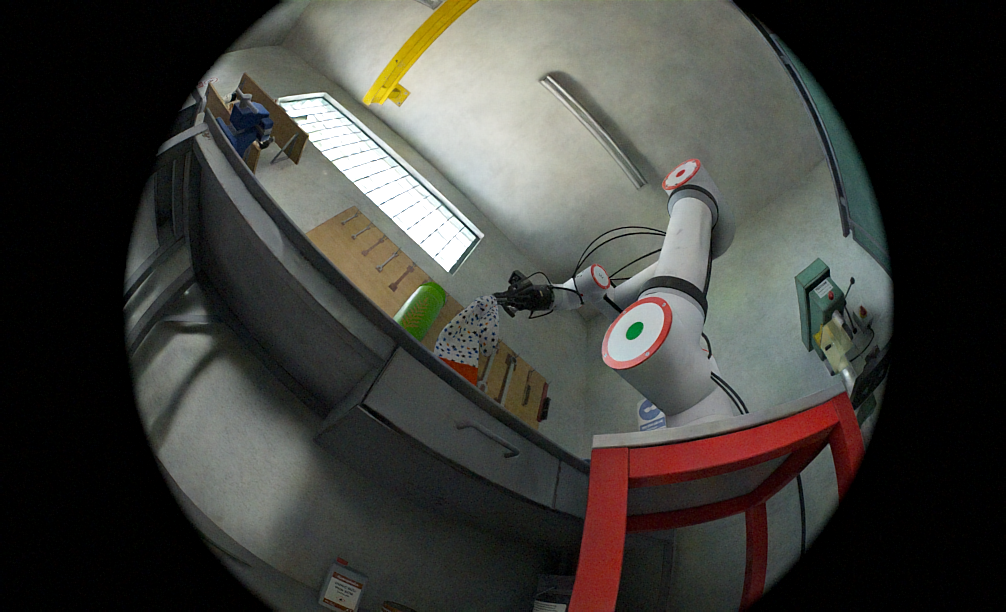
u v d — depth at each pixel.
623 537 0.159
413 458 0.463
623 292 0.760
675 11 0.948
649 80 1.499
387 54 1.667
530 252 2.684
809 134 1.068
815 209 1.166
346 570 0.428
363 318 0.457
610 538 0.162
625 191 2.137
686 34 1.082
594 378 2.291
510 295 0.736
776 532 0.464
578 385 2.226
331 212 1.297
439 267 1.744
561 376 2.112
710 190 0.449
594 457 0.232
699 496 0.305
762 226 1.688
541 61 1.612
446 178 2.398
